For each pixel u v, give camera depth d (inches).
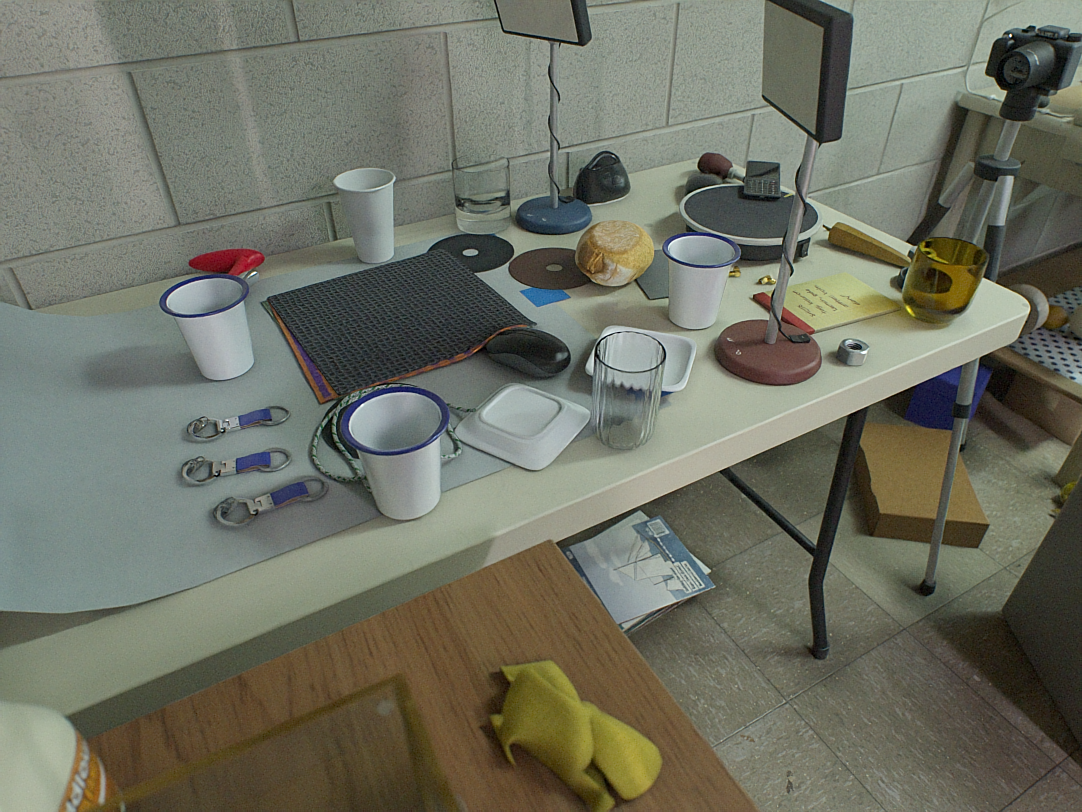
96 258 38.30
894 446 68.94
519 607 20.54
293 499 26.55
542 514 26.05
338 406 30.36
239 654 22.34
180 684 21.81
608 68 46.98
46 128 34.34
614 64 47.03
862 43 56.48
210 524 25.72
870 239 40.69
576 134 48.40
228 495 26.84
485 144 45.61
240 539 25.17
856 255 41.34
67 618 22.76
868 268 40.12
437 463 25.05
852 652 55.23
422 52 40.83
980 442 73.74
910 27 58.07
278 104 38.65
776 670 54.11
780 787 47.54
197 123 37.28
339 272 40.24
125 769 17.10
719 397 31.22
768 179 44.88
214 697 18.49
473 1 40.72
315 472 27.75
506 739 17.17
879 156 64.53
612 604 56.46
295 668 19.11
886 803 46.71
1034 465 71.04
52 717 14.28
